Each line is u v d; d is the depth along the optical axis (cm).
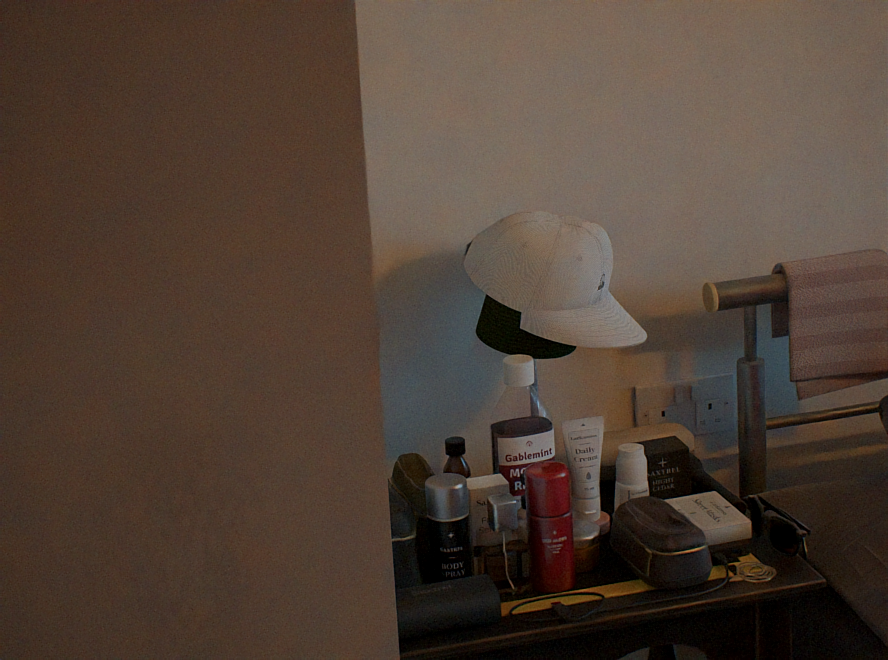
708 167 314.7
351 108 136.4
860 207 322.9
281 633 144.7
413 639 269.5
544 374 316.5
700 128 312.8
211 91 133.8
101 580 140.3
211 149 134.8
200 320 137.5
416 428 313.5
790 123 316.3
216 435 139.8
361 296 139.9
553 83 305.1
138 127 133.2
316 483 142.5
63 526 138.7
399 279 306.8
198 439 139.5
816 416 316.7
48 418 136.6
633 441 310.8
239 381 139.2
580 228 291.7
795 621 312.7
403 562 275.6
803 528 285.4
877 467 335.4
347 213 138.2
